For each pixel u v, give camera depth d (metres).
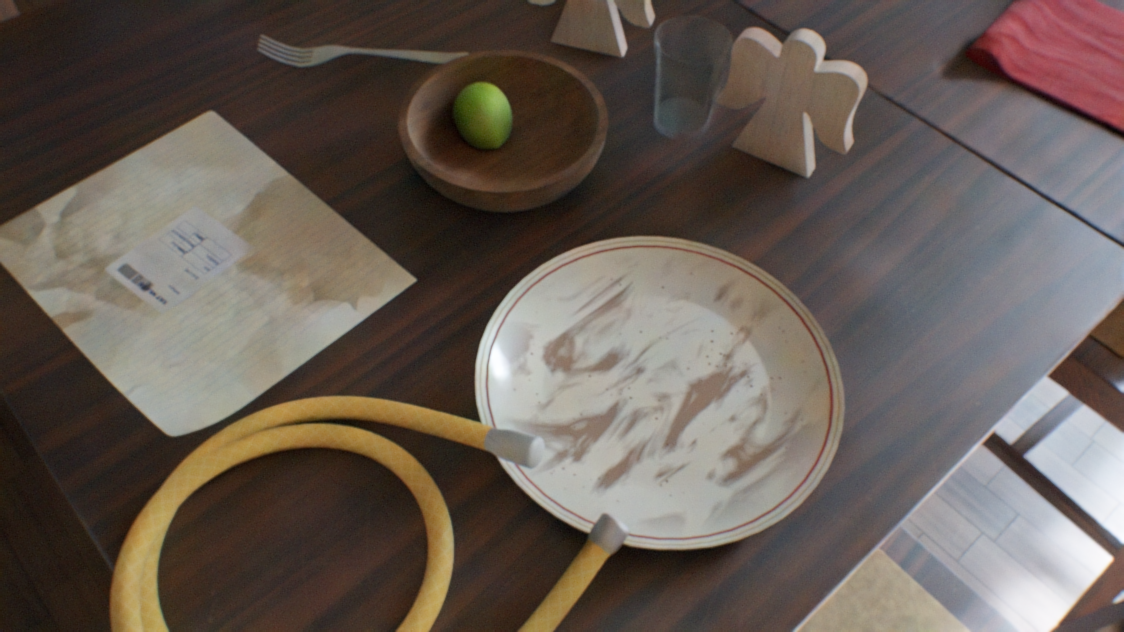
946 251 0.763
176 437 0.643
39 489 1.434
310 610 0.574
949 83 0.890
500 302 0.720
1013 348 0.707
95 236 0.747
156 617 0.556
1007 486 1.484
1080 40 0.928
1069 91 0.881
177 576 0.585
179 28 0.906
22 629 1.308
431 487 0.609
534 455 0.592
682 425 0.653
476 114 0.770
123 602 0.545
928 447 0.654
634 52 0.904
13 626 1.311
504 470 0.635
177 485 0.591
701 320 0.707
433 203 0.779
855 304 0.728
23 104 0.836
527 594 0.584
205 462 0.604
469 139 0.782
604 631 0.572
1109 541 1.202
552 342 0.690
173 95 0.849
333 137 0.822
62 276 0.722
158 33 0.901
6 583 1.346
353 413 0.643
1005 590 1.382
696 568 0.597
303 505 0.615
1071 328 0.720
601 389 0.668
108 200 0.770
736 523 0.597
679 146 0.828
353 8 0.933
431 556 0.583
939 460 0.649
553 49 0.903
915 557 0.932
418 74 0.876
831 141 0.768
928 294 0.736
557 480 0.616
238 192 0.779
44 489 1.434
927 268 0.752
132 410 0.654
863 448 0.653
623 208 0.782
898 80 0.890
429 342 0.695
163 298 0.710
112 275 0.723
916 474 0.642
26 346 0.683
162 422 0.634
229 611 0.573
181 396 0.659
